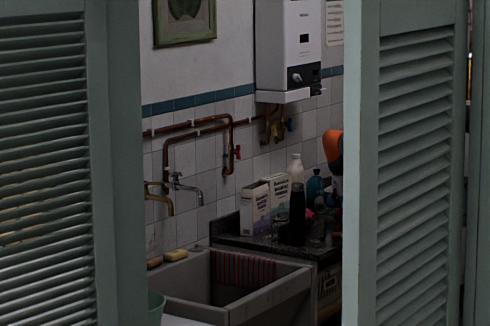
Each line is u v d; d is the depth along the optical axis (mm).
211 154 4661
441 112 2138
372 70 1788
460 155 2204
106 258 2819
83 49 2680
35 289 2656
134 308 3000
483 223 2235
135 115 2915
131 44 2868
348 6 1740
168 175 4386
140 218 2981
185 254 4446
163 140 4361
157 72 4293
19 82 2542
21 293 2619
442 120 2115
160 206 4391
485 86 2178
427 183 2083
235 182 4846
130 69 2876
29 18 2536
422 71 1990
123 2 2821
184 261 4423
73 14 2641
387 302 1955
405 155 1958
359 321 1845
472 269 2268
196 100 4520
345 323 1854
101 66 2720
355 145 1780
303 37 4887
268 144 5050
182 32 4383
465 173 5870
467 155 5844
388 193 1907
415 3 1920
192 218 4592
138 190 2961
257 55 4855
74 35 2645
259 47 4841
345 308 1849
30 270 2647
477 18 2161
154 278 4260
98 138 2743
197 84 4532
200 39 4477
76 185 2713
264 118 4996
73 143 2700
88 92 2697
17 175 2558
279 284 4103
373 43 1781
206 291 4582
